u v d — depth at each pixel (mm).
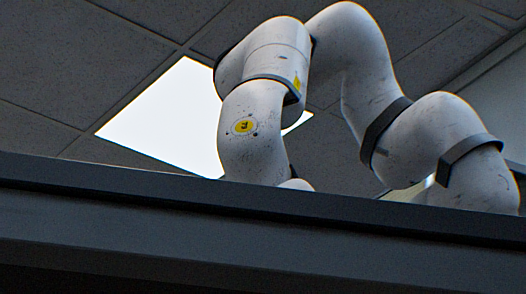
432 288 739
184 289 866
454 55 3041
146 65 3141
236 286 749
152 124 3440
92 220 710
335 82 3182
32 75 3212
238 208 725
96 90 3274
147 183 719
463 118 1289
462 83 3097
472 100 3055
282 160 1092
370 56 1356
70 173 711
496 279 752
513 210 1271
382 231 748
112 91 3277
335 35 1333
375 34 1357
